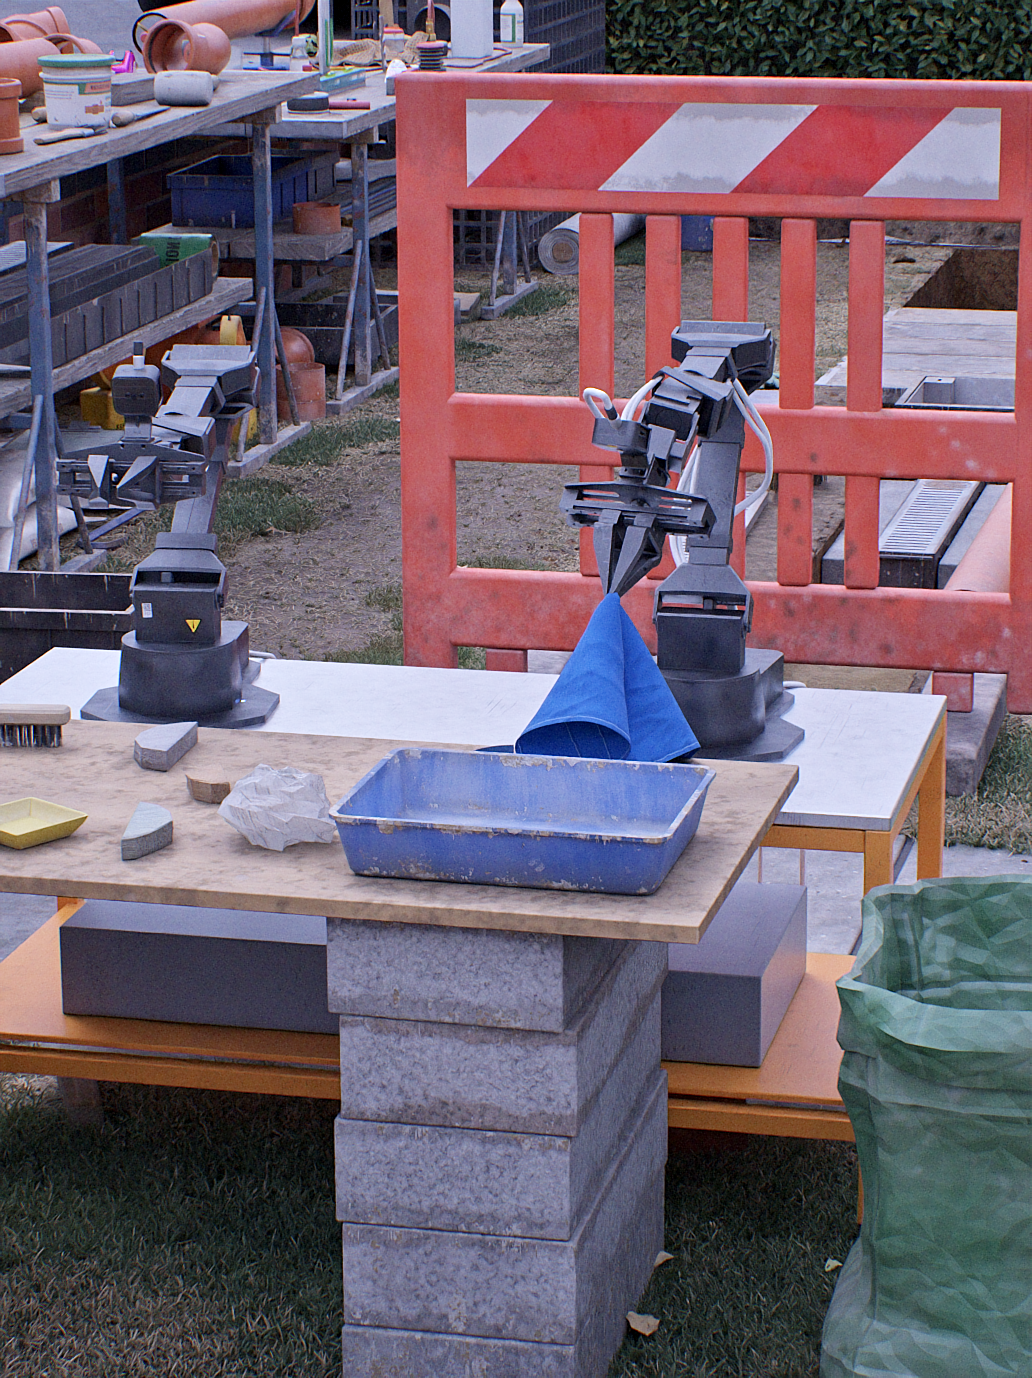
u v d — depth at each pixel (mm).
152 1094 4093
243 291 7596
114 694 4014
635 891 3152
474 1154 3222
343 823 3193
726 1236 3700
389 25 9739
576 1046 3176
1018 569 5323
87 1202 3791
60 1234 3716
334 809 3208
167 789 3481
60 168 6273
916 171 5214
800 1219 3754
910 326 9208
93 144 6430
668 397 3586
